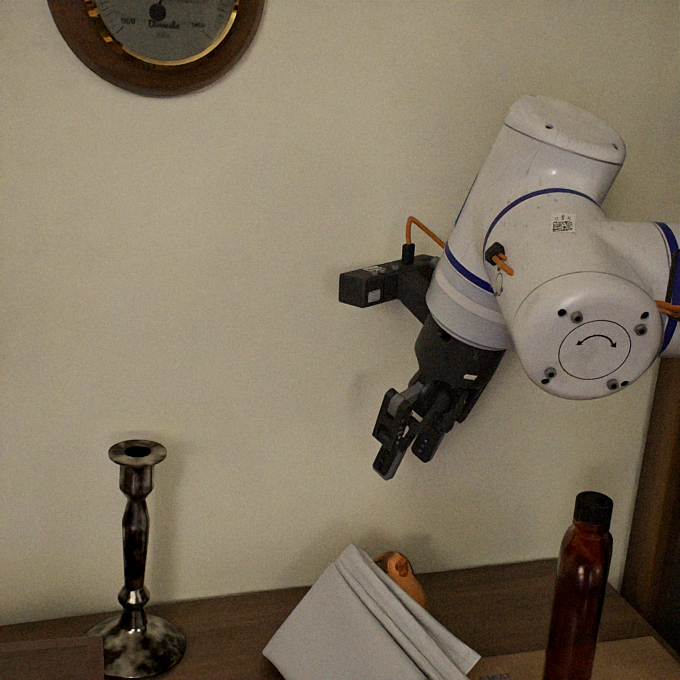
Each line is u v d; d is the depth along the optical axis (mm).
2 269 1052
